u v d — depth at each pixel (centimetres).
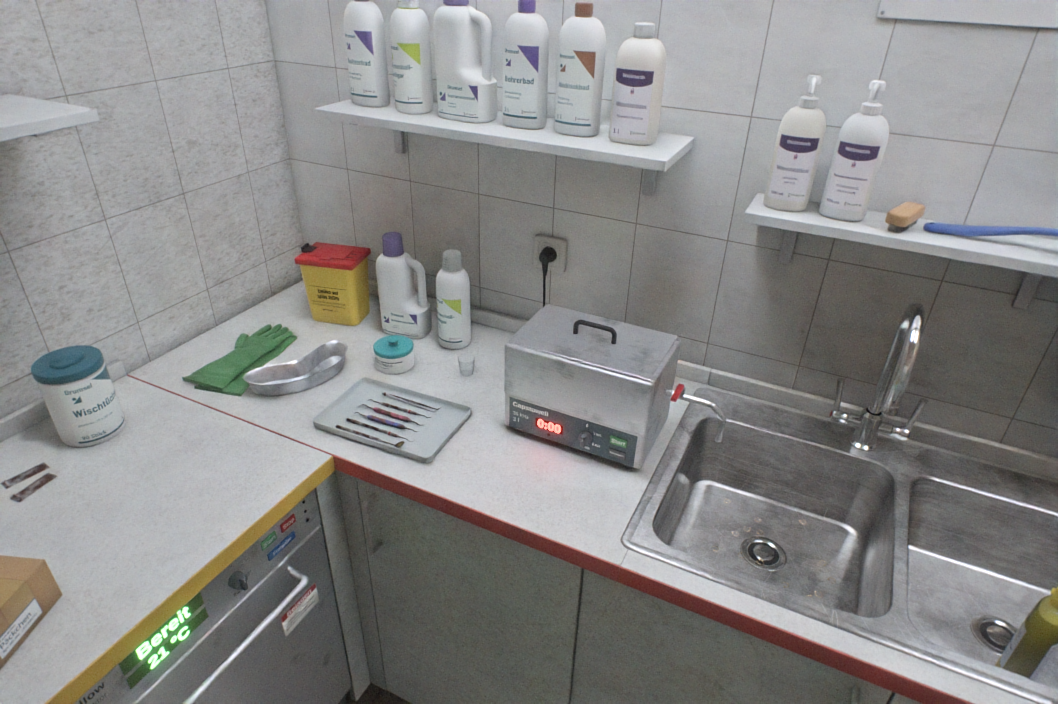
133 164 146.0
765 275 140.9
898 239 114.3
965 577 132.3
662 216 145.0
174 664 112.2
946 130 115.1
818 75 114.7
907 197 122.4
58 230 135.5
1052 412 128.1
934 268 125.8
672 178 140.2
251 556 122.2
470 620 142.6
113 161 142.0
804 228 120.4
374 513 140.2
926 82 113.3
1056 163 110.4
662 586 108.7
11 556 100.0
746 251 140.3
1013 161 112.9
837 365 142.8
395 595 151.6
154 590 105.0
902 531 118.9
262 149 176.4
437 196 169.2
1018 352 126.0
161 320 162.2
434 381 156.3
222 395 149.7
